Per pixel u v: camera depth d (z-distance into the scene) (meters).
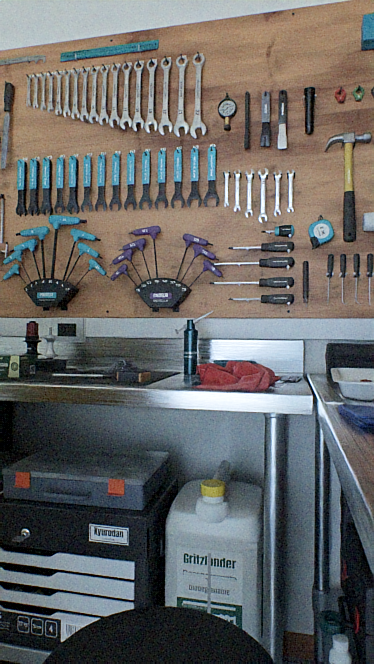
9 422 1.533
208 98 1.449
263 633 0.947
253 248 1.397
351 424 0.607
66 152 1.555
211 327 1.427
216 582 1.019
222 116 1.416
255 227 1.412
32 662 1.057
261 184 1.390
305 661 1.362
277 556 0.931
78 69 1.548
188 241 1.419
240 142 1.425
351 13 1.356
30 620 1.069
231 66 1.433
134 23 1.525
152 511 1.051
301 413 0.898
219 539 1.019
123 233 1.507
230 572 1.013
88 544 1.036
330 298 1.361
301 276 1.380
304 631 1.385
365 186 1.343
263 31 1.413
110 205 1.496
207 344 1.435
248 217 1.417
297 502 1.394
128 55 1.509
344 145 1.335
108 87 1.524
